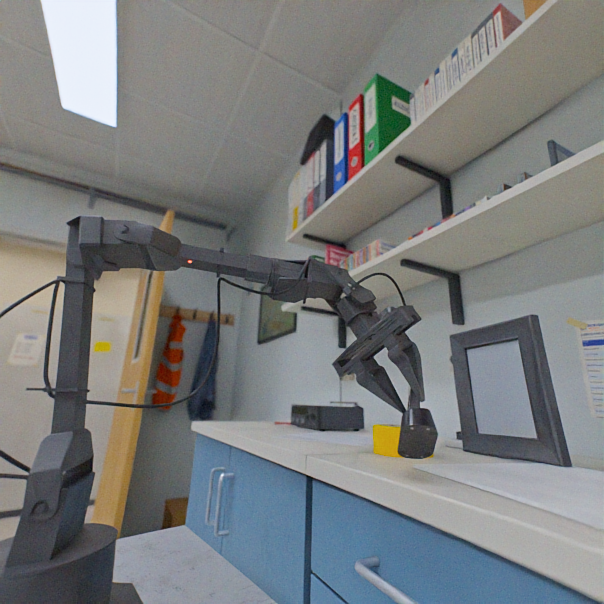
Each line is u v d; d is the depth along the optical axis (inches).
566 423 31.78
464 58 38.21
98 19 66.55
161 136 94.96
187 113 87.12
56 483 13.96
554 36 30.42
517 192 27.60
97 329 146.90
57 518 13.90
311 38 68.72
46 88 82.64
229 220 131.60
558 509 12.37
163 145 98.25
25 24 69.72
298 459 23.96
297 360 79.34
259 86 79.08
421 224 51.75
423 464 19.96
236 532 33.51
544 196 27.78
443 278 46.42
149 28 68.37
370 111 49.08
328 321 70.30
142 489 98.08
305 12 64.48
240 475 35.10
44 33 70.92
